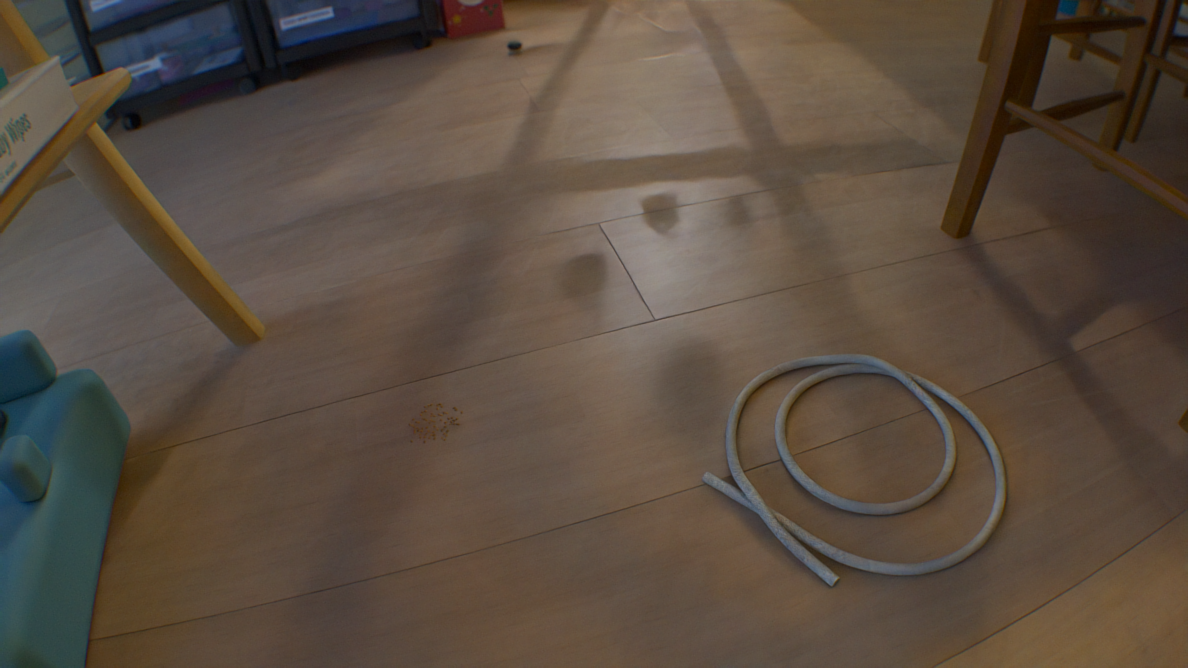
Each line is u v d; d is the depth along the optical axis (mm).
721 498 480
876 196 803
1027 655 371
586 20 1480
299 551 449
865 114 1007
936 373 567
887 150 906
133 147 1132
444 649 397
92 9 996
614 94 1080
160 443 528
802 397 552
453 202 819
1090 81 1235
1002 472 473
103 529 431
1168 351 578
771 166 864
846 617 405
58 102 280
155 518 466
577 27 1432
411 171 896
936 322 619
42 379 441
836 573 430
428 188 853
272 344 626
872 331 611
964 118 1011
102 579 419
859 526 456
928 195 807
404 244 751
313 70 1354
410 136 993
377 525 467
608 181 841
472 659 392
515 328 629
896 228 746
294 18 1205
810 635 398
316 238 776
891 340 601
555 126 985
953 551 435
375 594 425
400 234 768
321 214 821
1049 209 788
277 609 413
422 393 569
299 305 673
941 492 473
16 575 317
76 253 814
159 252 510
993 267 687
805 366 575
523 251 727
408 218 796
